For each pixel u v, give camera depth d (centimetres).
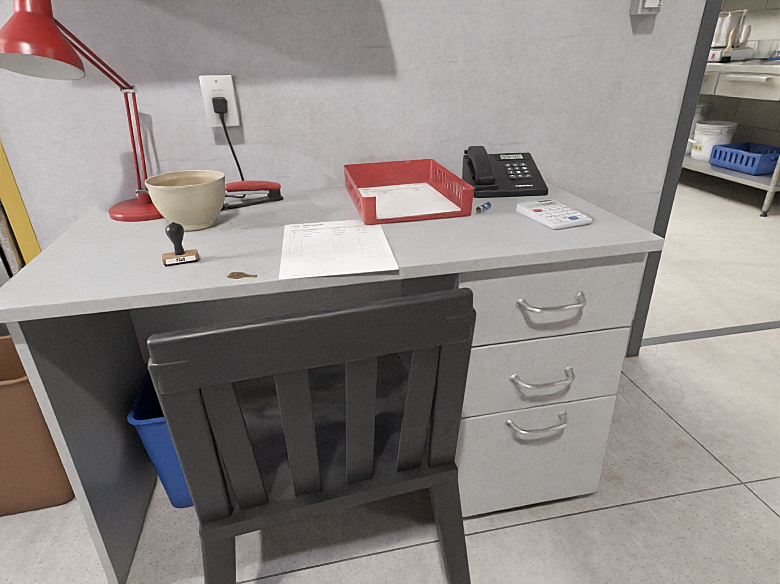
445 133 142.6
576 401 116.0
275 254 97.2
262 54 125.3
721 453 147.9
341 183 142.6
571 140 151.2
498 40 135.1
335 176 141.5
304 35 125.4
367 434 78.7
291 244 101.7
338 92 132.4
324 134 136.1
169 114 126.8
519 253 94.3
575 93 145.4
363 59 130.3
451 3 129.1
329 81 130.9
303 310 147.7
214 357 60.9
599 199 161.6
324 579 116.0
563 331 106.4
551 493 127.4
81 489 101.1
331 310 63.3
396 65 132.5
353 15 125.7
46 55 86.0
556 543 122.7
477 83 138.6
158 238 107.0
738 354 192.6
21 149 123.9
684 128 156.4
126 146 127.9
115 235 109.4
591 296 104.0
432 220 113.3
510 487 123.5
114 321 126.0
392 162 140.6
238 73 126.0
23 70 94.8
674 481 139.0
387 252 96.4
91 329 112.3
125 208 120.9
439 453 86.0
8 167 124.6
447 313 67.5
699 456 147.0
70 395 99.7
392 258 93.6
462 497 121.6
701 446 150.5
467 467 117.7
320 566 118.8
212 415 67.2
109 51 119.0
